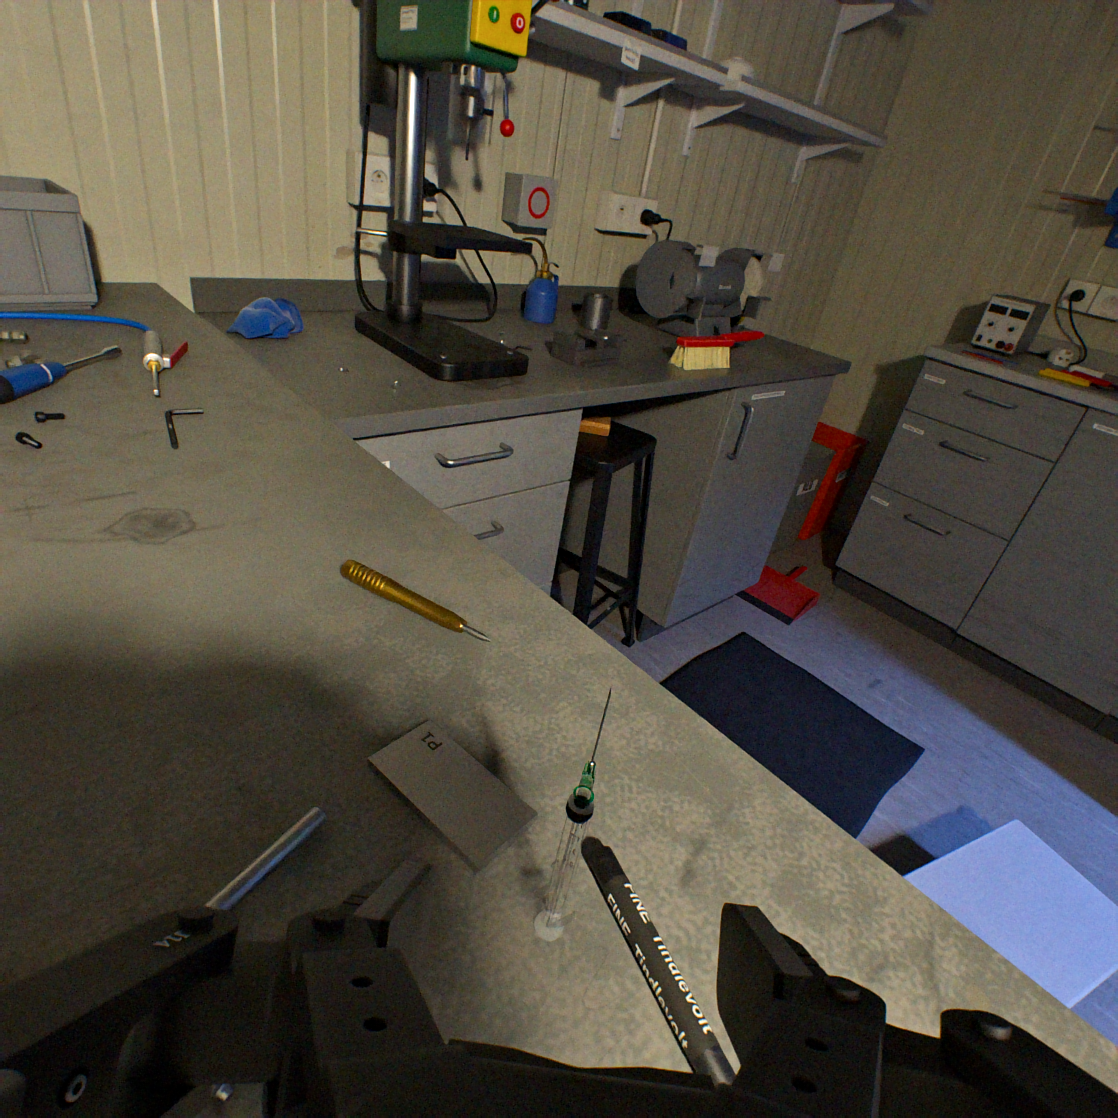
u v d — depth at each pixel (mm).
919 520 2075
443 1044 61
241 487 539
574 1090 66
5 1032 62
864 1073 64
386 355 1113
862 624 2225
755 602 2234
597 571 1870
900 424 2045
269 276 1234
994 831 1258
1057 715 1948
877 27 2037
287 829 284
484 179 1425
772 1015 74
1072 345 2084
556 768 337
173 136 1033
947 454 1964
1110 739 1880
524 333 1420
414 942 125
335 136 1189
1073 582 1800
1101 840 1542
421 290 1437
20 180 925
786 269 2363
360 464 611
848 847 322
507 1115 61
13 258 827
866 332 2578
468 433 1022
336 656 383
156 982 77
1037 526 1833
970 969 276
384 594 431
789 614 2199
